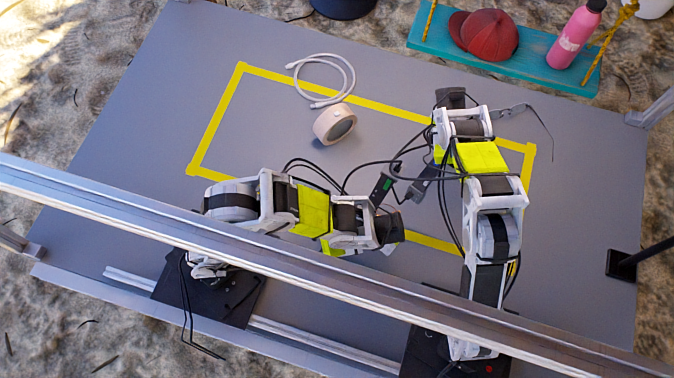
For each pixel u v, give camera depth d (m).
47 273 1.069
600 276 1.100
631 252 1.125
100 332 1.697
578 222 1.150
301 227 0.777
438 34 1.615
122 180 1.158
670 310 1.784
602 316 1.065
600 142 1.237
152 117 1.227
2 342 1.673
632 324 1.060
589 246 1.127
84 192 0.485
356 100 1.265
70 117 2.022
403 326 1.044
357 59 1.317
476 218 0.765
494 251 0.758
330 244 0.847
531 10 2.325
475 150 0.832
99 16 2.233
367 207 0.884
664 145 2.054
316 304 1.057
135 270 1.074
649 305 1.791
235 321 1.012
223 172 1.173
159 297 1.027
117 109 1.233
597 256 1.118
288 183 0.760
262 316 1.043
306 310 1.051
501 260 0.764
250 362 1.670
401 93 1.278
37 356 1.659
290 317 1.044
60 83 2.088
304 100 1.261
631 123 1.252
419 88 1.286
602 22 2.311
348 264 0.457
